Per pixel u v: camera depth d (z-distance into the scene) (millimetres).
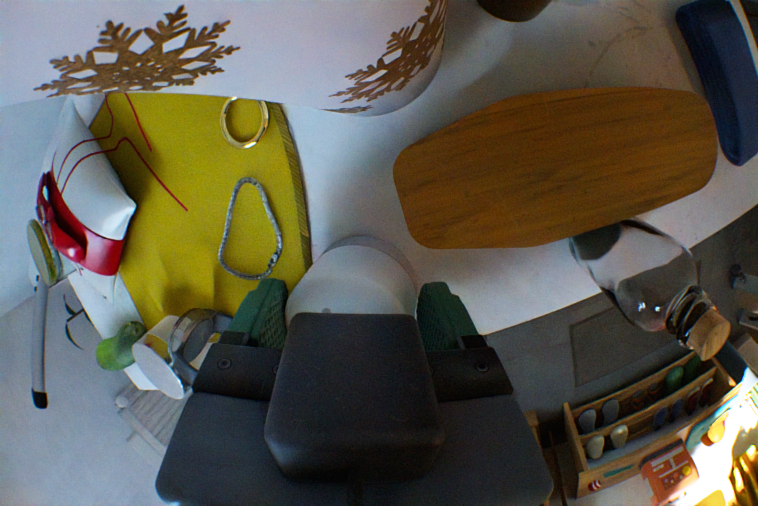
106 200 149
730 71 58
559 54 109
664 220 125
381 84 73
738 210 103
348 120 143
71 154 137
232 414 60
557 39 107
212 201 174
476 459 54
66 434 521
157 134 163
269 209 164
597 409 1133
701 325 51
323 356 56
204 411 59
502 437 59
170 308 223
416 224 111
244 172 161
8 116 111
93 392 732
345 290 124
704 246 793
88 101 165
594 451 954
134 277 221
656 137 78
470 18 112
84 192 142
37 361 243
